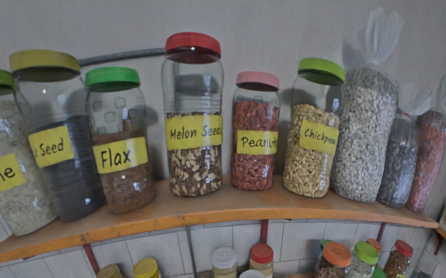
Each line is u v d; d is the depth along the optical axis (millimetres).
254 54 331
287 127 469
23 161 135
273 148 348
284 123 459
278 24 299
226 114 397
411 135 406
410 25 334
